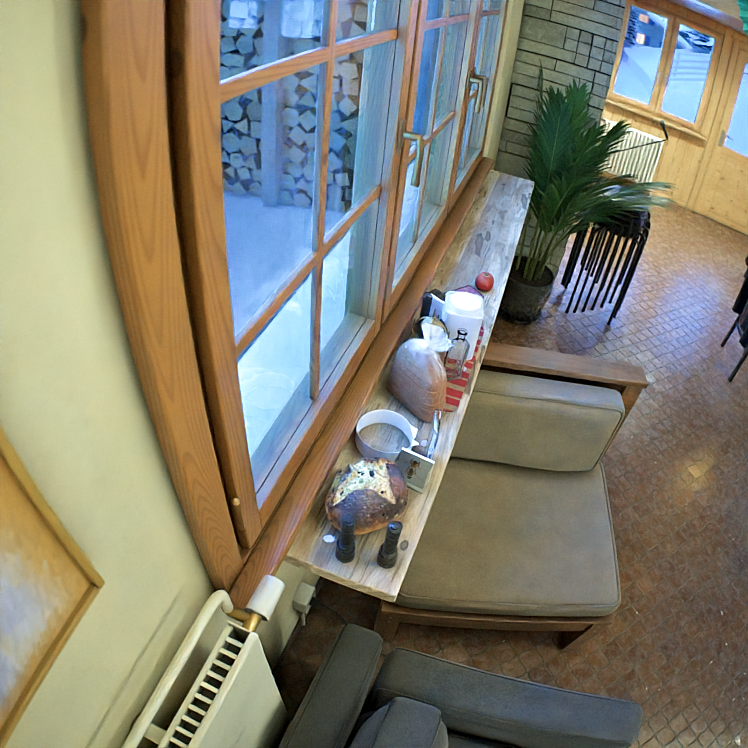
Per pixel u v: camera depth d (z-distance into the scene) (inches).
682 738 55.28
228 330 23.72
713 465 96.86
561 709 43.17
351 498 39.47
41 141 11.61
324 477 42.10
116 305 17.62
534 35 95.00
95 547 19.80
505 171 119.00
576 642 66.21
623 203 99.60
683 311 138.30
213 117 16.93
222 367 24.25
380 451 46.03
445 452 48.71
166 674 24.27
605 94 97.30
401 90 35.93
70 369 16.10
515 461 70.32
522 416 65.42
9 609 13.80
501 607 58.37
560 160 95.32
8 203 11.34
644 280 147.91
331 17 23.32
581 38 91.18
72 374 16.27
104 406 18.54
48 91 11.00
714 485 92.92
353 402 48.00
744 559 79.55
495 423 66.56
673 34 153.67
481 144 88.21
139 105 13.46
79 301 15.63
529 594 58.88
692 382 115.74
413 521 43.21
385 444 48.88
